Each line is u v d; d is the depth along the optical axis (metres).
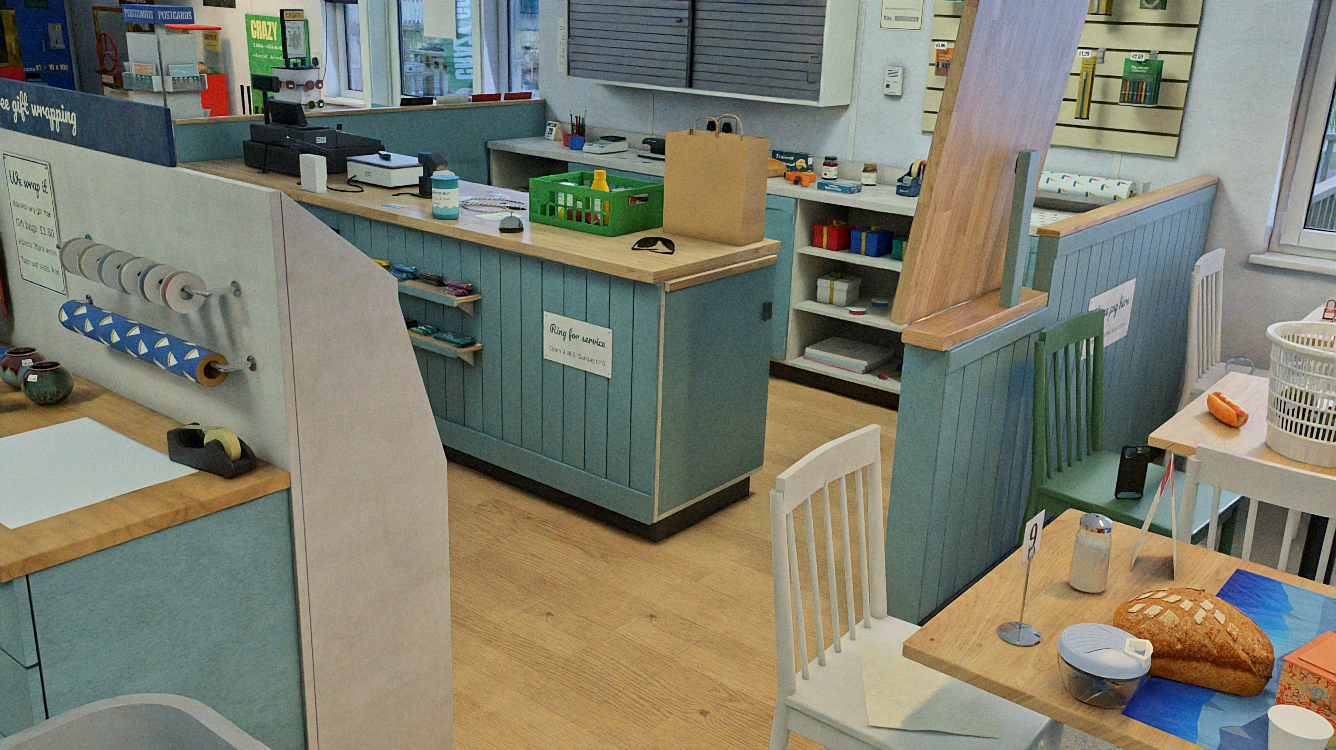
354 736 2.249
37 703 1.754
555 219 4.013
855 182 5.364
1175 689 1.752
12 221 2.451
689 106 5.951
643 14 5.713
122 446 2.076
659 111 6.080
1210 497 3.167
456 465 4.332
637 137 6.192
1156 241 4.042
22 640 1.715
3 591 1.716
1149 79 4.394
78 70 9.864
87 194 2.226
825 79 5.158
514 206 4.290
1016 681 1.755
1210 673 1.729
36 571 1.696
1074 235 3.392
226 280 1.985
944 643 1.849
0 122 2.396
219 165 4.980
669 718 2.878
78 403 2.272
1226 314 4.549
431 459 2.240
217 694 1.994
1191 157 4.503
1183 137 4.505
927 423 2.992
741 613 3.376
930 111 5.121
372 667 2.244
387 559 2.211
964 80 2.721
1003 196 3.156
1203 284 4.166
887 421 4.957
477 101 6.251
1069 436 3.318
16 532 1.752
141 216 2.117
